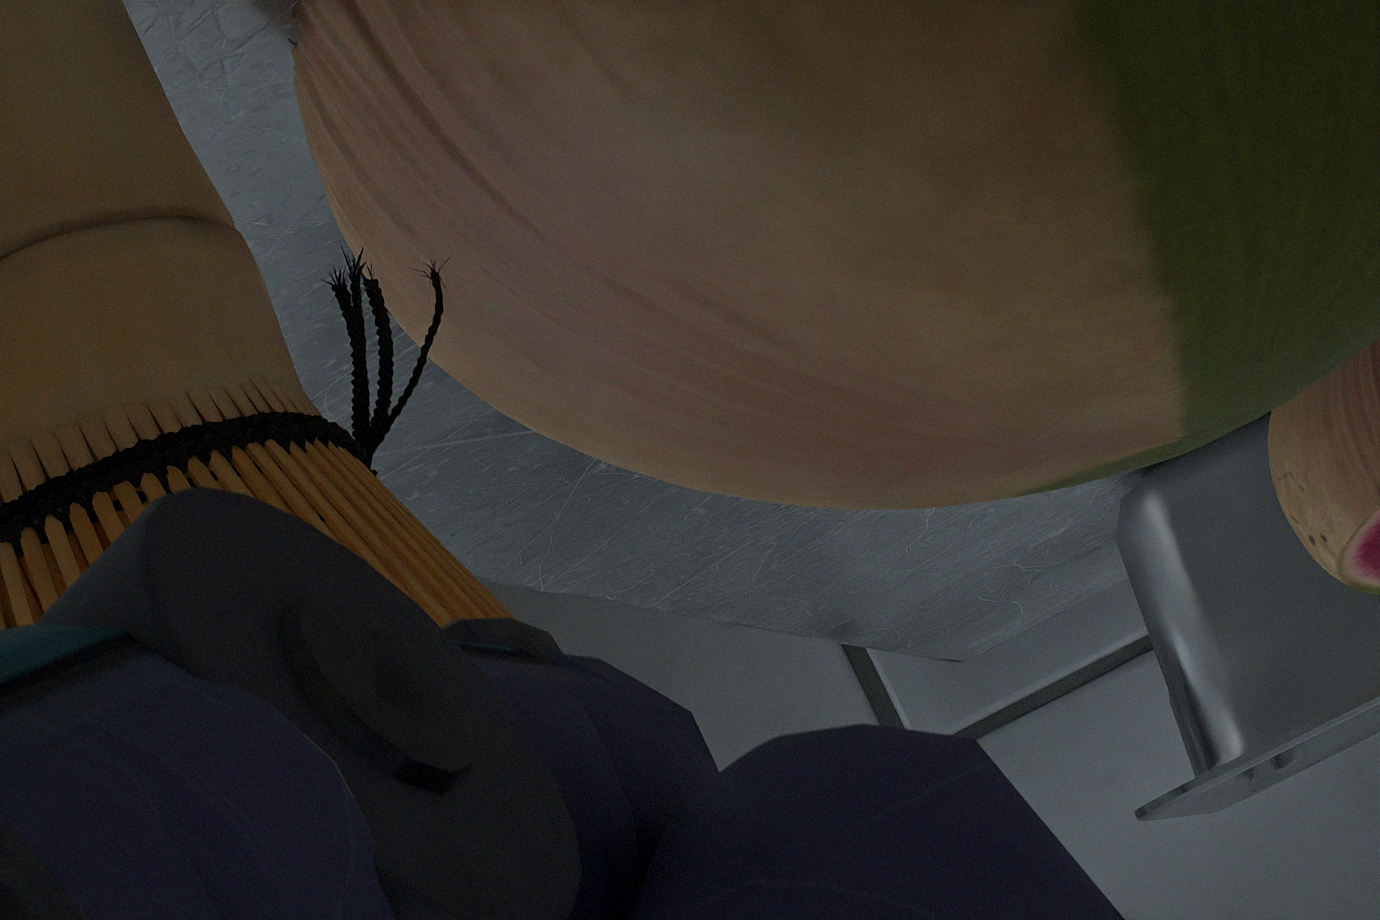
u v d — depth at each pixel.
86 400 0.167
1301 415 0.535
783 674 0.868
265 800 0.057
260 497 0.167
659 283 0.218
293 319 0.310
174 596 0.062
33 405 0.167
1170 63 0.202
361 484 0.174
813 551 0.568
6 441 0.166
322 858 0.058
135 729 0.057
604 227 0.216
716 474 0.239
